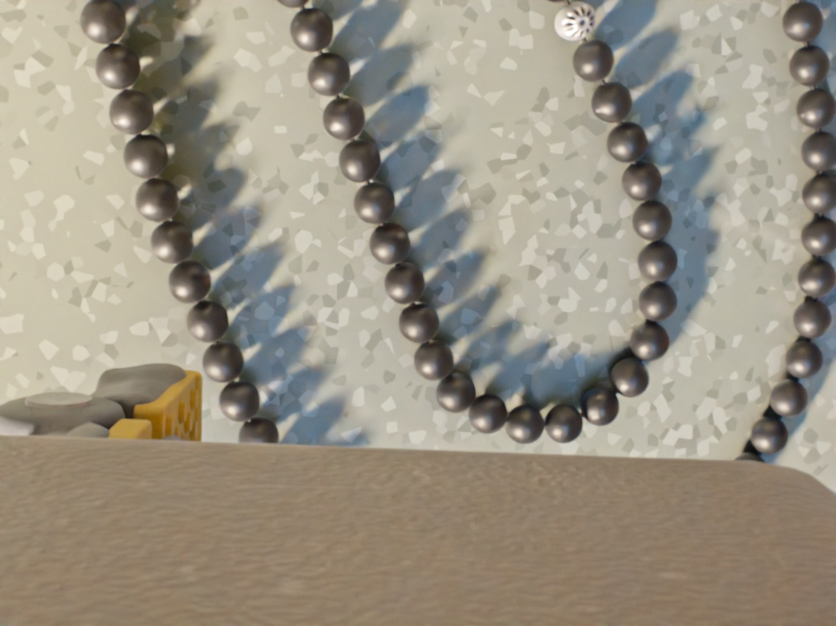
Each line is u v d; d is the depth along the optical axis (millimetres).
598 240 290
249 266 273
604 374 299
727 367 306
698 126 290
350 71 262
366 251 278
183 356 274
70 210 261
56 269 263
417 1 268
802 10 281
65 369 269
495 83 276
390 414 288
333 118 262
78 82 256
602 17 278
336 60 259
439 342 281
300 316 278
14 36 251
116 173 262
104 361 270
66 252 263
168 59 259
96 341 269
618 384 292
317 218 274
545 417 293
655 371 302
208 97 262
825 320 299
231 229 270
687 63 285
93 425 162
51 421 164
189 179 266
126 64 249
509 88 277
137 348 271
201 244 269
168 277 265
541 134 281
